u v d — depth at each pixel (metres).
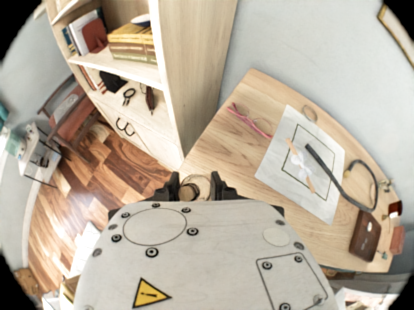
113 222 0.057
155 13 0.126
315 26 0.218
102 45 0.363
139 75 0.294
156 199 0.099
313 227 0.268
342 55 0.235
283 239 0.050
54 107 0.848
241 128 0.343
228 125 0.342
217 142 0.323
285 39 0.315
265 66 0.445
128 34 0.231
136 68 0.305
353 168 0.345
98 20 0.266
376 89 0.216
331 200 0.296
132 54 0.293
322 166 0.319
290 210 0.281
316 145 0.353
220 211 0.074
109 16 0.365
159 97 0.632
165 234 0.052
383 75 0.157
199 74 0.366
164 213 0.069
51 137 0.561
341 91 0.335
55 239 0.709
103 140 1.189
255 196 0.287
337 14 0.133
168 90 0.286
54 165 0.851
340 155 0.354
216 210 0.075
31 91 0.440
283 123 0.364
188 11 0.165
